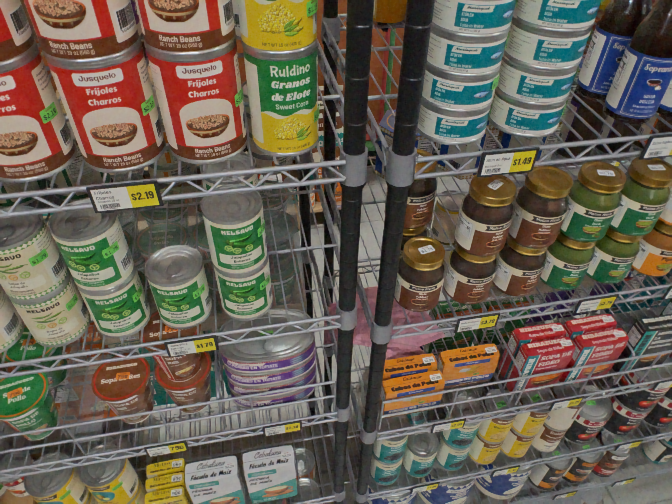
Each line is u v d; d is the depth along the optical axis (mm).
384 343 800
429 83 558
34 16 437
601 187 698
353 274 701
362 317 1208
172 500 1082
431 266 730
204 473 1063
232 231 620
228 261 655
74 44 445
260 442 1779
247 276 677
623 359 1015
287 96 516
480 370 1053
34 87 482
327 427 1823
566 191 686
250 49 492
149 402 901
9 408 817
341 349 818
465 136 581
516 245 763
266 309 743
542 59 541
